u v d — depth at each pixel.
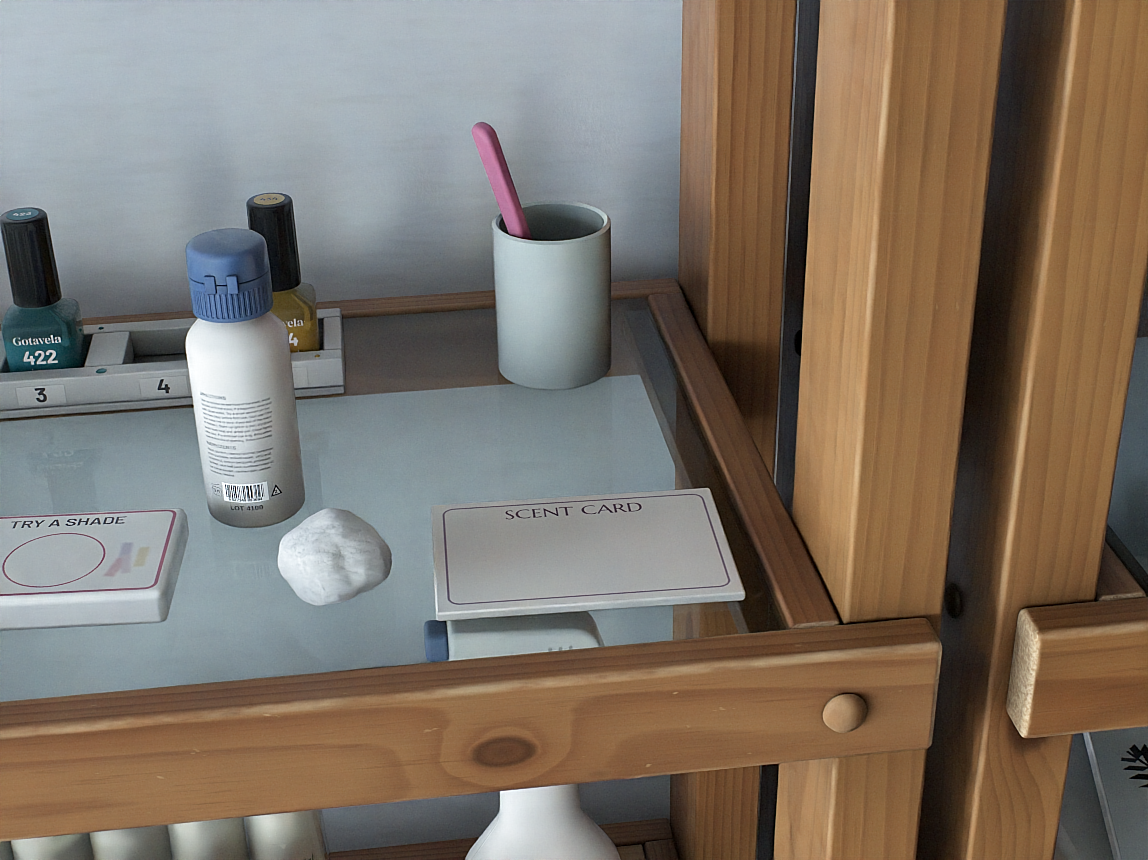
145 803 0.559
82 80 0.809
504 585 0.604
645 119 0.856
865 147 0.518
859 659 0.570
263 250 0.608
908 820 0.633
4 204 0.832
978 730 0.623
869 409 0.546
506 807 0.851
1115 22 0.495
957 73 0.496
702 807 0.926
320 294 0.877
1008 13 0.542
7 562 0.604
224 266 0.599
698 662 0.565
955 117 0.502
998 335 0.572
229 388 0.617
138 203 0.841
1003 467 0.577
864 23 0.509
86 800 0.555
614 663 0.565
